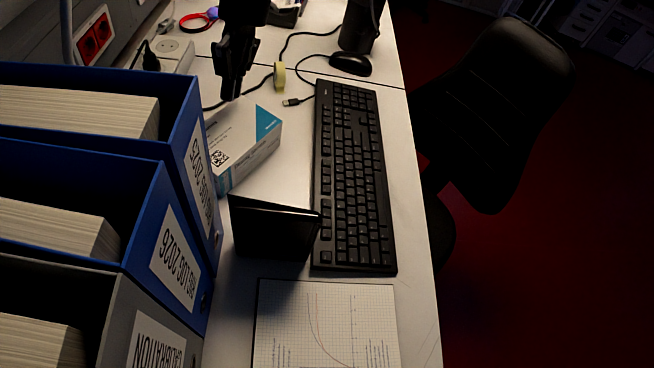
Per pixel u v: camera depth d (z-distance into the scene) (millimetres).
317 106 684
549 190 2024
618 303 1628
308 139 658
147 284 199
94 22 519
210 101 664
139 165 207
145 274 195
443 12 3198
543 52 651
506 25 684
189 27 797
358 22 778
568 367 1365
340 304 479
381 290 504
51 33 421
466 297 1491
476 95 795
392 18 2866
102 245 188
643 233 2010
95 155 199
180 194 268
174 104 278
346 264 508
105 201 253
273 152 623
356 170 609
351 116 695
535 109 702
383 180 623
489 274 1584
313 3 979
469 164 879
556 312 1528
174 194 237
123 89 261
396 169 660
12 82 243
